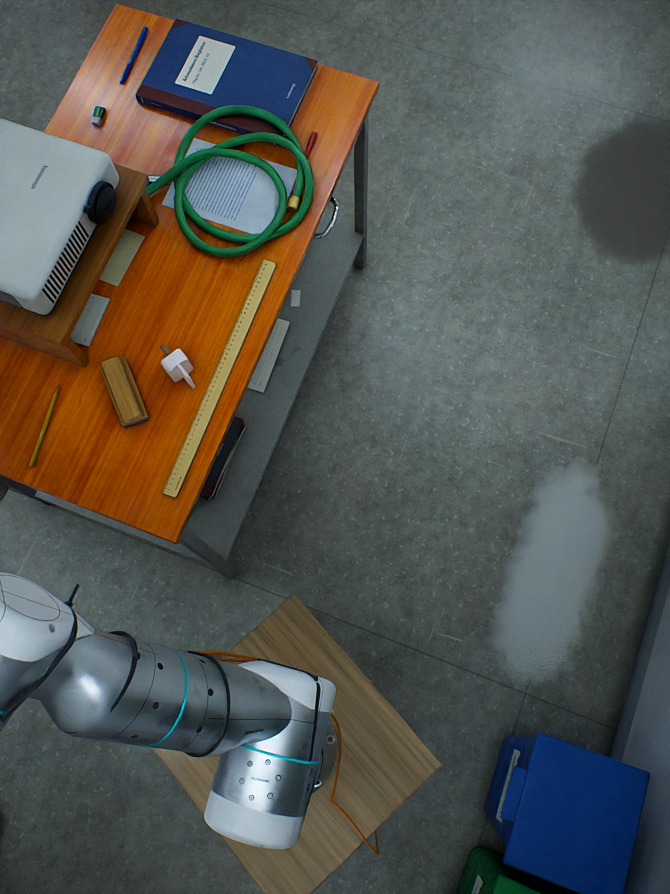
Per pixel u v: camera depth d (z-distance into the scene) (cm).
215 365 154.1
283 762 95.9
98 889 198.5
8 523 224.9
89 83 173.2
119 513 146.7
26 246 134.9
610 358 232.1
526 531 219.1
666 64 259.3
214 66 170.9
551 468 223.7
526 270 240.8
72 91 172.8
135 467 149.0
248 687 93.1
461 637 212.0
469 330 236.0
